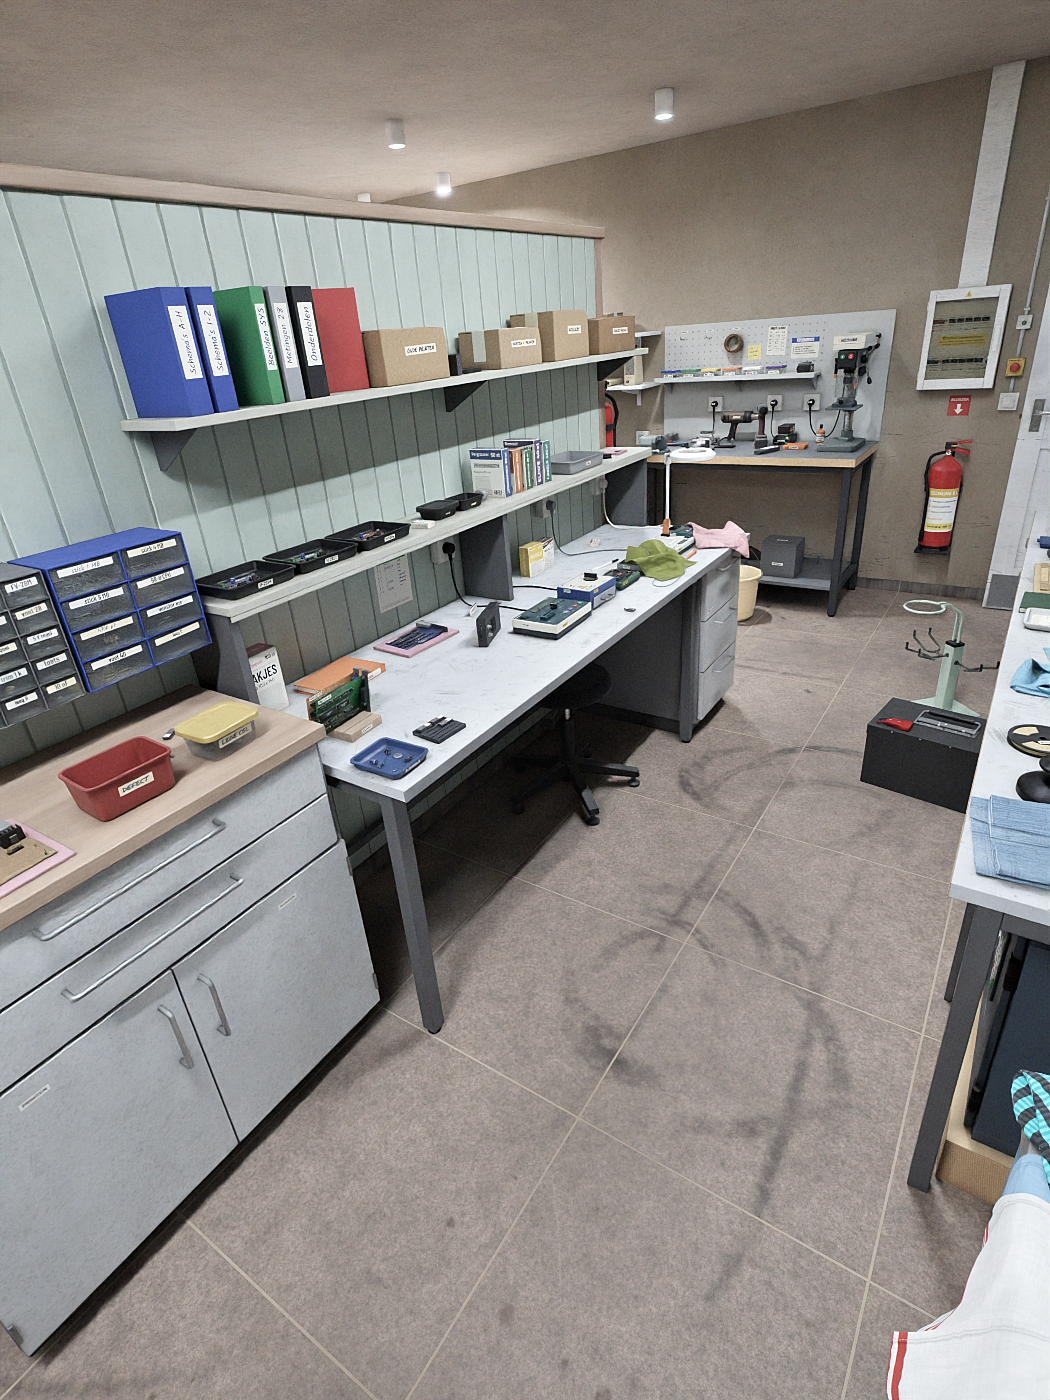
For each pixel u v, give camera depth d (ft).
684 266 14.343
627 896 7.448
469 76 9.389
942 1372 1.856
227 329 5.186
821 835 8.071
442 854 8.277
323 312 5.751
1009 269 11.734
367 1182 5.110
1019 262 11.634
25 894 3.623
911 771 8.445
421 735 5.531
